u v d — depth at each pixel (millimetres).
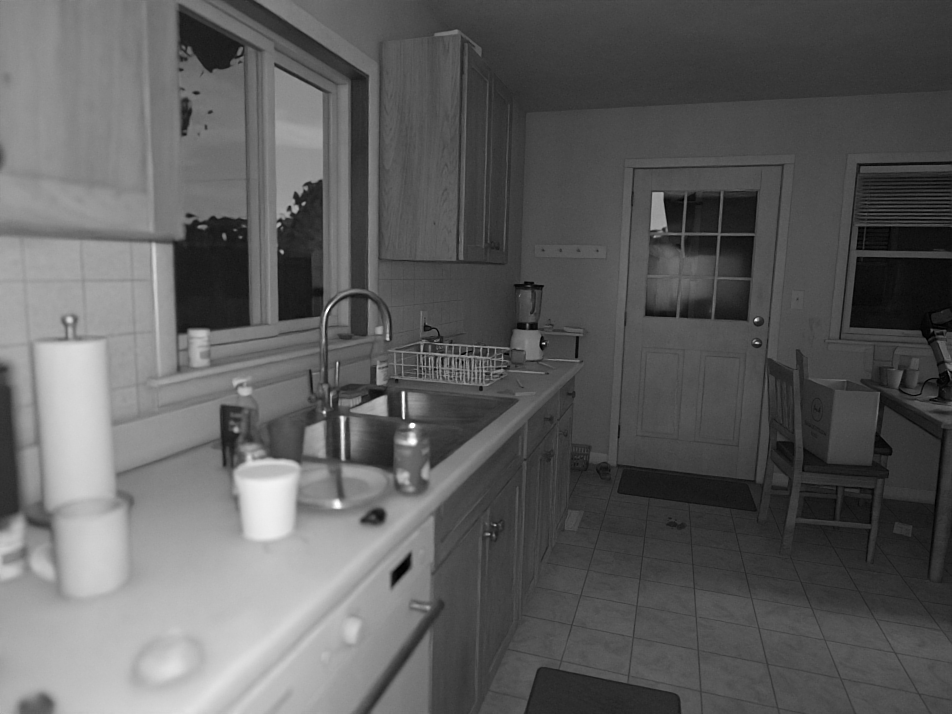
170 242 1296
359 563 869
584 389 4249
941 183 3485
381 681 905
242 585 787
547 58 3093
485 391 2125
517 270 4204
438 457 1344
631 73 3285
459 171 2098
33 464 1021
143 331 1252
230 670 622
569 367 2732
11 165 680
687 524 3268
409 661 1145
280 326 1859
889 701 1915
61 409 934
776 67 3123
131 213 828
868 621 2369
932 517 3450
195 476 1189
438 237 2128
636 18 2582
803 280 3746
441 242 2126
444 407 2048
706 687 1963
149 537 917
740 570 2764
